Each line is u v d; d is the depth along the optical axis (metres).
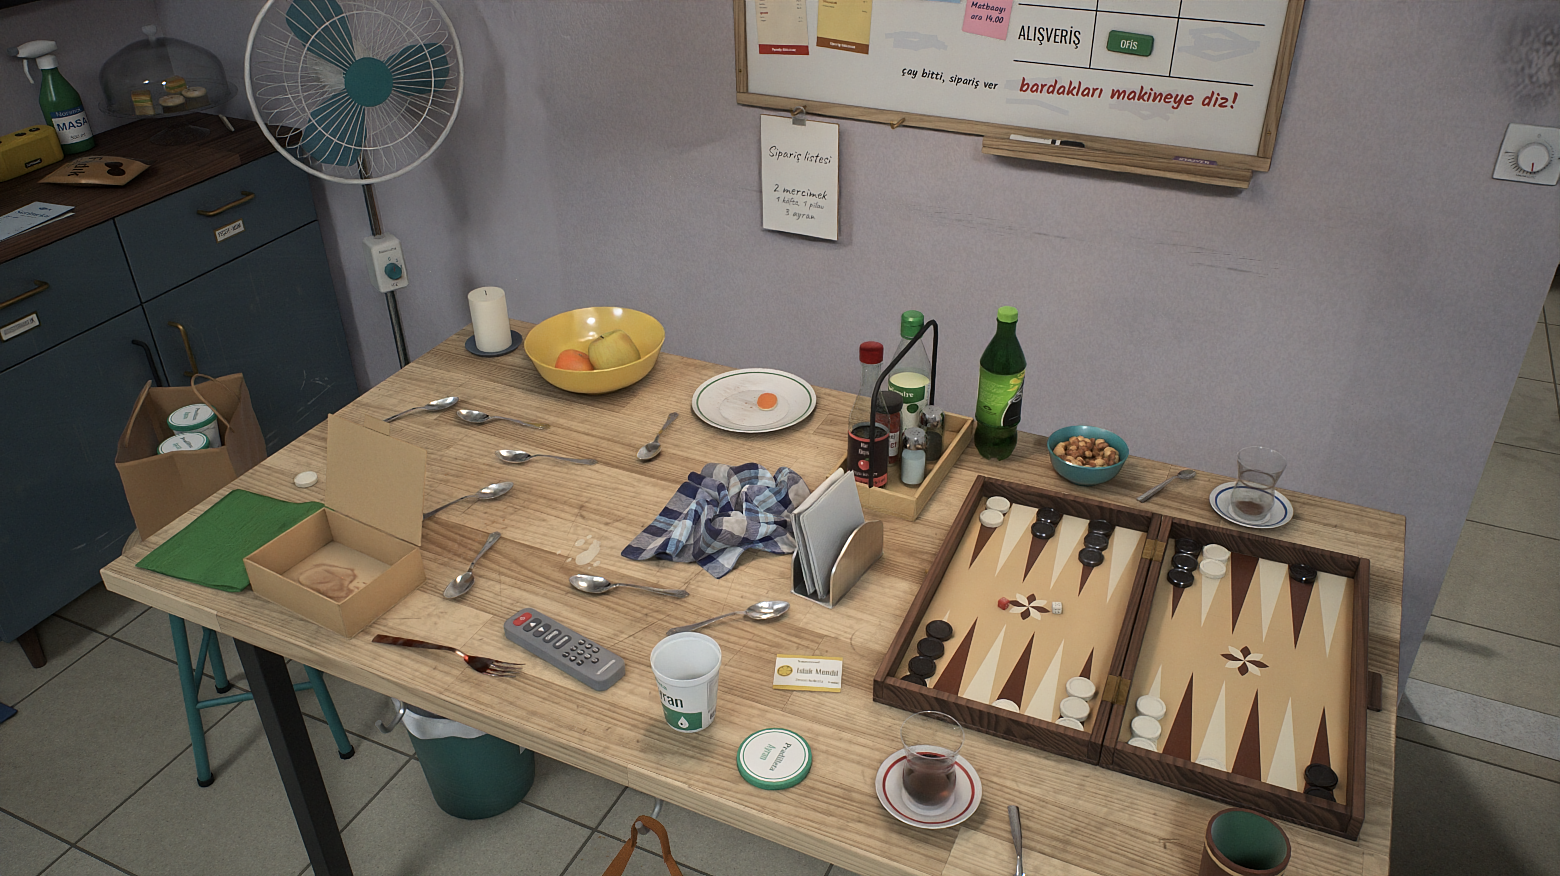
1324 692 1.292
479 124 2.533
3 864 2.036
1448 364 1.925
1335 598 1.423
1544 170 1.725
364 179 2.308
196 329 2.567
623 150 2.407
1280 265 1.961
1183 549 1.497
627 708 1.295
